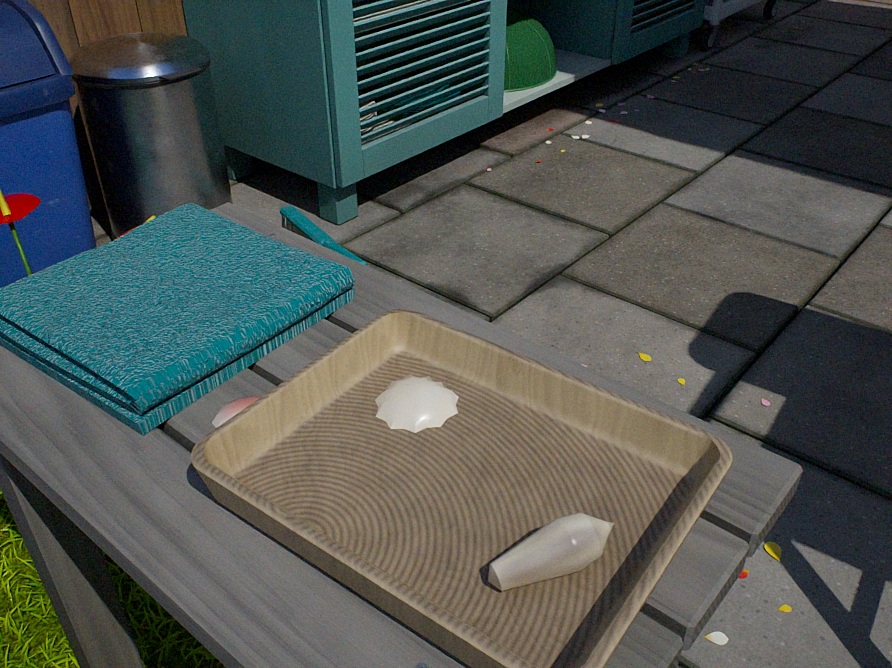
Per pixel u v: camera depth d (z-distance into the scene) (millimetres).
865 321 1422
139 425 525
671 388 1270
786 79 2500
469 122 1878
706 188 1865
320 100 1559
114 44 1453
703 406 1234
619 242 1656
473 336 563
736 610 938
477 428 529
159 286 625
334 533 457
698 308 1456
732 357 1335
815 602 947
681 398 1250
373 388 563
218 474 454
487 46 1837
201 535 464
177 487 494
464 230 1699
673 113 2260
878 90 2412
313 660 399
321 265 649
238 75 1693
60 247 1397
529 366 539
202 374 552
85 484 497
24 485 628
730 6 2680
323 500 477
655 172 1937
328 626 415
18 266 1353
